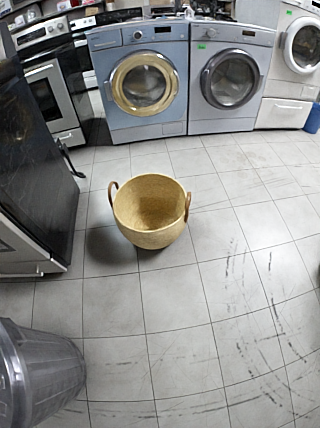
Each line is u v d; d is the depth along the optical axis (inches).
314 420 16.75
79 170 61.16
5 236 24.70
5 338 14.61
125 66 43.70
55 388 17.55
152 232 33.12
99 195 53.92
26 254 30.21
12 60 22.43
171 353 30.38
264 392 23.58
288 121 64.70
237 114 61.19
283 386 23.44
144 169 58.80
